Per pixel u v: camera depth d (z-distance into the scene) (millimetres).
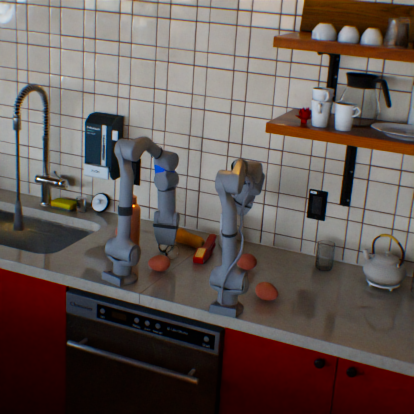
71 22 3077
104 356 2547
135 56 2999
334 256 2877
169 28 2910
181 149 3024
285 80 2774
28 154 3343
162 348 2517
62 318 2679
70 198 3311
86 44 3076
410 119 2541
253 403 2444
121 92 3068
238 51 2819
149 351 2543
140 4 2931
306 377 2339
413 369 2161
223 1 2791
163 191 2675
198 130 2972
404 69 2592
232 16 2793
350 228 2822
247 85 2840
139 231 2795
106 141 3039
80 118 3182
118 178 3182
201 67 2896
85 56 3092
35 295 2702
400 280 2617
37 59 3191
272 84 2799
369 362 2212
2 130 3365
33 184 3373
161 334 2498
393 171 2700
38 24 3144
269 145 2868
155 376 2560
